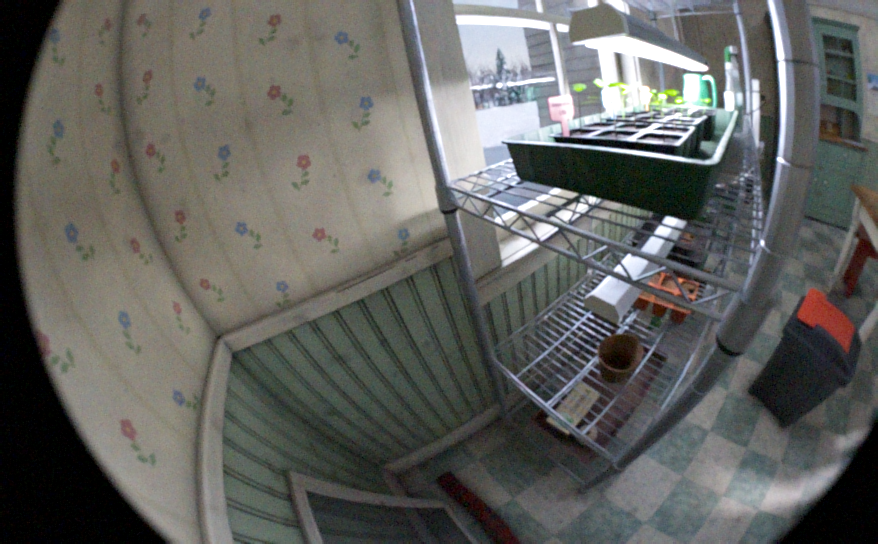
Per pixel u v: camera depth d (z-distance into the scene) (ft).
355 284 1.478
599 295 1.392
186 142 0.808
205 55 0.753
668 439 1.761
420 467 2.232
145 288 0.522
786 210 0.225
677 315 1.638
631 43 0.920
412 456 2.157
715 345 0.403
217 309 1.017
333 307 1.411
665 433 0.542
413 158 1.606
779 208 0.240
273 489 0.496
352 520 0.680
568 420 2.142
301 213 1.286
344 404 1.595
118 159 0.451
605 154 0.771
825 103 2.347
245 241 1.110
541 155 1.029
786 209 0.224
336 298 1.414
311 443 1.225
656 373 2.342
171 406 0.328
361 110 1.362
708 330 2.987
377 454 1.889
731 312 0.353
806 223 3.559
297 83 1.121
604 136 1.019
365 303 1.582
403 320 1.770
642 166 0.673
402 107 1.492
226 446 0.469
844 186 2.122
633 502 1.173
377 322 1.655
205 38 0.718
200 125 0.844
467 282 1.646
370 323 1.628
